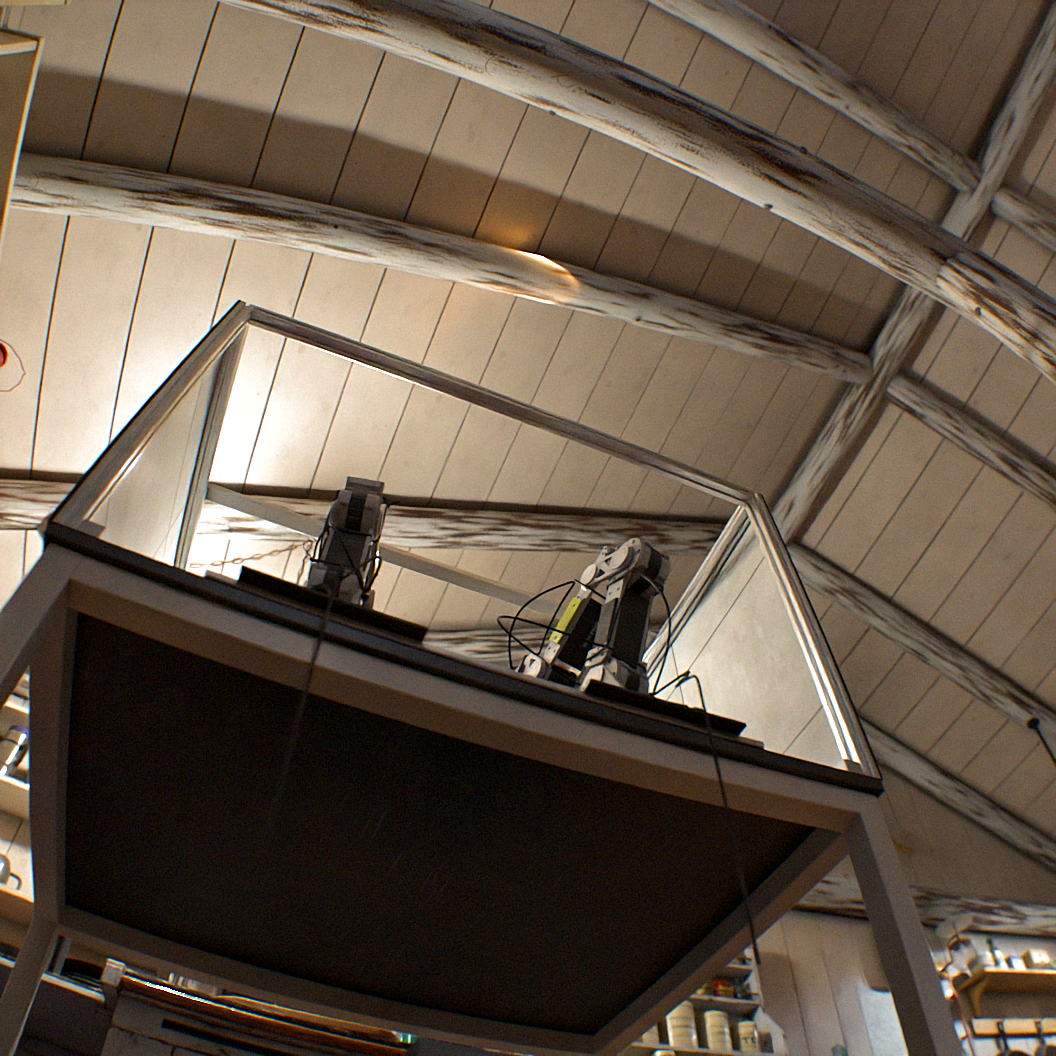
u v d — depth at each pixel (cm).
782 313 327.0
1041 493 339.8
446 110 222.3
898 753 409.1
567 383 303.3
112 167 185.1
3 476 229.1
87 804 112.0
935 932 309.5
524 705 98.5
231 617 91.0
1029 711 369.8
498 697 97.9
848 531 398.6
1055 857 382.9
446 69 169.1
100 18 166.9
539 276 254.1
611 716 101.2
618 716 101.7
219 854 116.6
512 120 231.3
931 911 316.1
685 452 354.0
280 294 235.8
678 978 129.1
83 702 100.8
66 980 150.2
